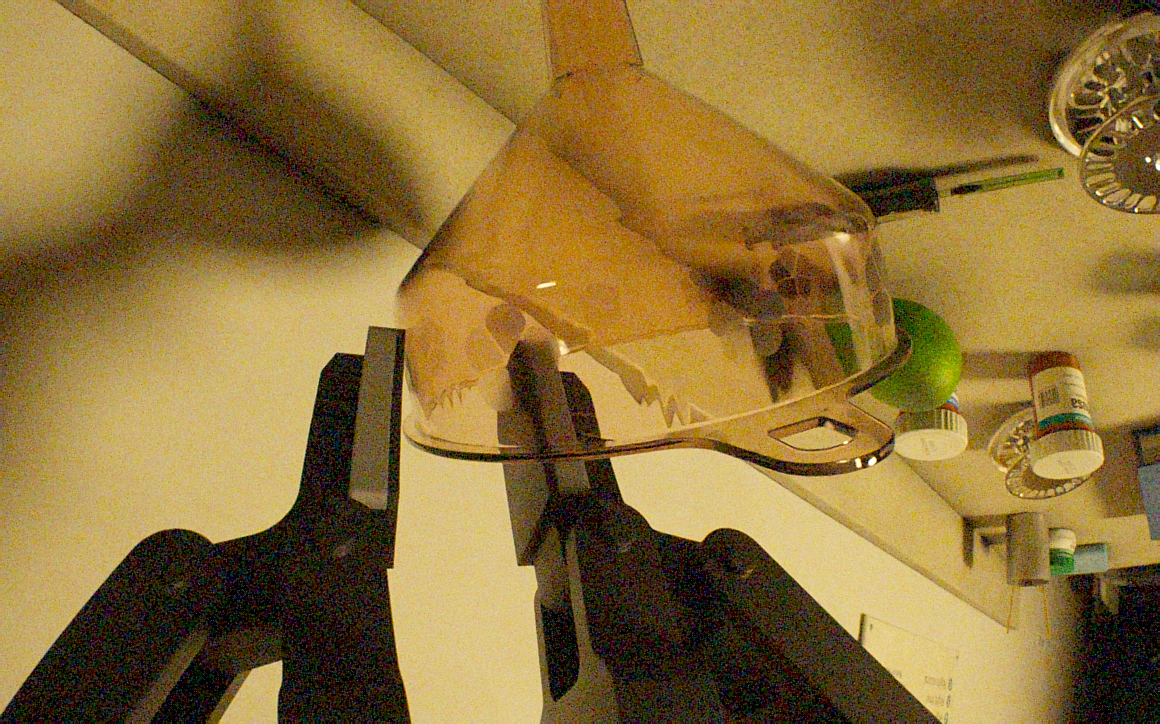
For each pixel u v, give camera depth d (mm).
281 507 192
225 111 202
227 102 196
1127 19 128
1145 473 344
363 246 243
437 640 215
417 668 206
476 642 226
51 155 154
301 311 217
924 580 540
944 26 183
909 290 320
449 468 243
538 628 78
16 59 142
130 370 165
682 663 54
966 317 323
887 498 472
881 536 449
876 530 444
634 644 59
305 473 66
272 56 210
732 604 68
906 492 505
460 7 239
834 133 247
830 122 242
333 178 226
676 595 72
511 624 239
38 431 137
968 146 226
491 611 235
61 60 158
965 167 236
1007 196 239
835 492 412
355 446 68
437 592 222
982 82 197
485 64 267
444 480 240
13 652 108
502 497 256
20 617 114
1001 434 399
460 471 246
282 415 201
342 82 232
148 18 172
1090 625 1656
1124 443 378
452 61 269
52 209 153
